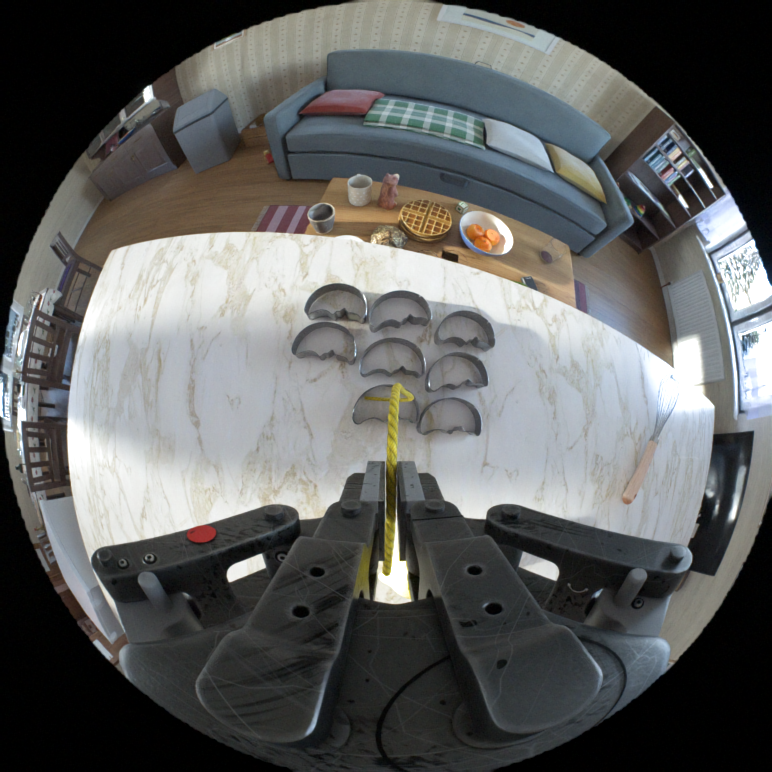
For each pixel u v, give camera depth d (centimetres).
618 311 142.6
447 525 5.7
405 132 91.3
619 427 35.8
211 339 31.2
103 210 110.7
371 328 32.1
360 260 34.1
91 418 27.0
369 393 32.5
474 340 33.0
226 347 31.4
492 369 34.2
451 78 70.7
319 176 122.7
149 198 119.1
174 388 30.1
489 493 32.7
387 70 69.5
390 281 34.1
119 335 29.3
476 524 6.5
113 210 113.1
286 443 31.1
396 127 89.5
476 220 81.0
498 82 63.2
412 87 84.5
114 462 27.2
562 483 33.8
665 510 36.2
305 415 31.6
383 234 76.8
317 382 32.1
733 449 50.7
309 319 32.6
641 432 36.4
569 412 34.9
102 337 28.7
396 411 11.7
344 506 6.4
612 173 97.8
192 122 65.3
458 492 32.3
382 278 34.1
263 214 125.5
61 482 52.2
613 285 144.9
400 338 31.2
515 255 85.3
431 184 120.9
